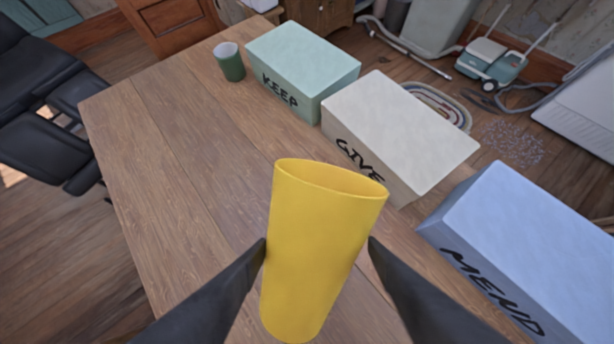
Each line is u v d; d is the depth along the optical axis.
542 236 0.324
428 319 0.068
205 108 0.647
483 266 0.334
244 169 0.542
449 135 0.416
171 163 0.564
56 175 0.982
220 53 0.651
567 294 0.289
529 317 0.324
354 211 0.110
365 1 2.047
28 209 1.369
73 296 1.117
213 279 0.094
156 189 0.532
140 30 1.675
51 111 1.775
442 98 1.562
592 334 0.268
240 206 0.498
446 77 1.633
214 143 0.585
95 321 1.059
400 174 0.386
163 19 1.720
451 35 1.563
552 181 1.236
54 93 0.951
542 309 0.288
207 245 0.462
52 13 1.788
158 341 0.059
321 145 0.560
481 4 1.547
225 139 0.589
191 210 0.501
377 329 0.378
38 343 1.029
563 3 1.247
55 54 0.971
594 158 1.284
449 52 1.663
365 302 0.397
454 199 0.386
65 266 1.190
